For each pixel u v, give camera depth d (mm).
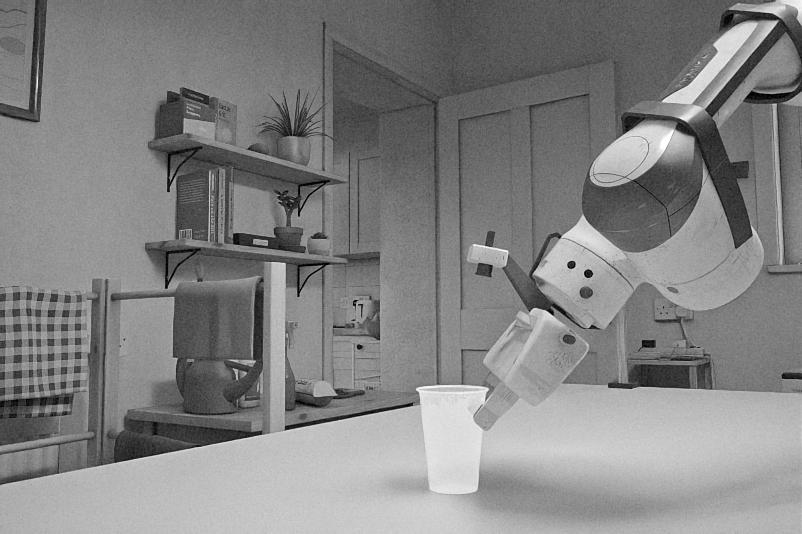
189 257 1907
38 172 1667
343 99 4886
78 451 1717
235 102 2215
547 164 2985
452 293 3201
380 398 2038
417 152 3411
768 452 866
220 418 1622
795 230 2769
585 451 880
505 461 819
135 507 622
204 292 1288
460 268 3190
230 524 567
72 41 1757
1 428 1452
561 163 2949
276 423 1157
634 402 1419
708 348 2731
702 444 925
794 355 2570
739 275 584
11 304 1352
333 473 759
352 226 4820
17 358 1350
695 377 2443
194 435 1721
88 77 1789
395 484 705
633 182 536
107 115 1830
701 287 588
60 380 1442
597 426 1092
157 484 712
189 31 2073
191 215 1954
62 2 1739
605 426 1092
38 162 1668
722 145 553
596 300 653
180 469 785
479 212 3162
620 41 2999
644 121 581
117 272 1832
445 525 561
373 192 4751
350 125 5311
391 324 3430
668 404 1380
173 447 1336
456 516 587
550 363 595
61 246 1706
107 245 1811
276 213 2347
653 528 549
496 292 3087
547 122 2997
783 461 809
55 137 1707
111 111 1840
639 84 2943
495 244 3105
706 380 2684
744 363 2658
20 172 1631
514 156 3063
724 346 2700
